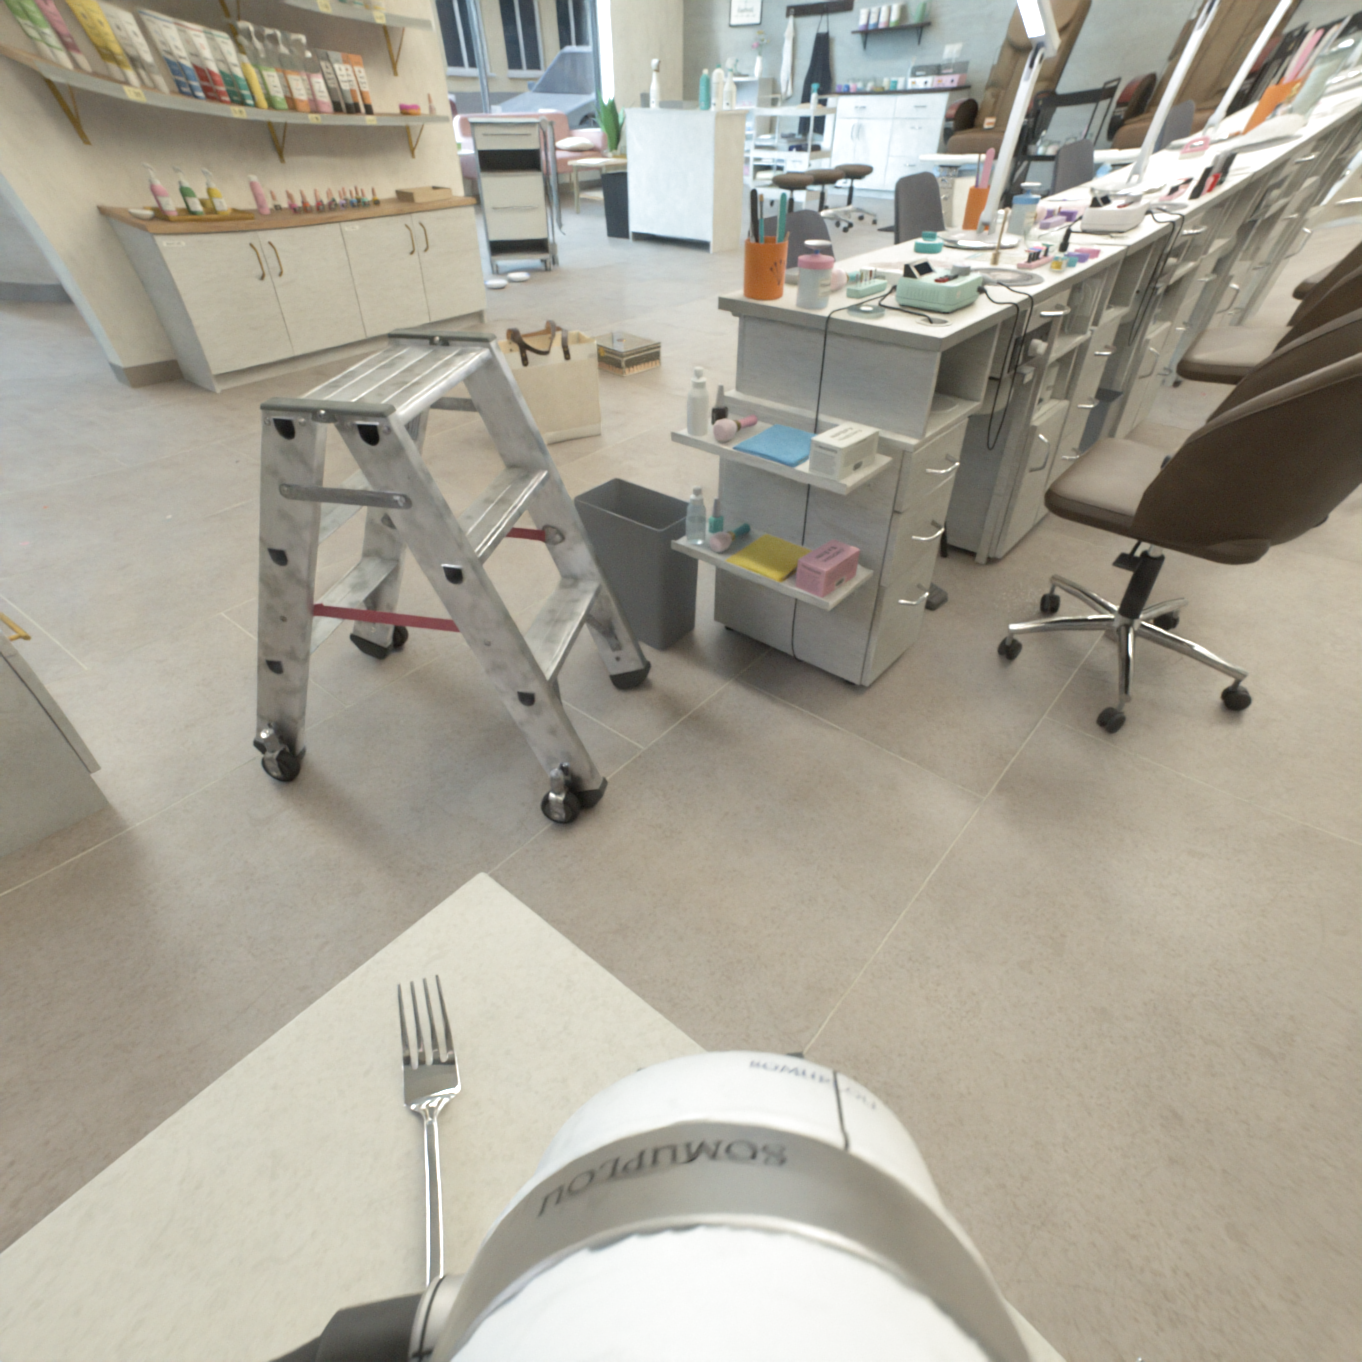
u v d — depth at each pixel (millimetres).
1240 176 2570
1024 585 2211
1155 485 1443
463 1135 367
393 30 3889
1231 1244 1008
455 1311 93
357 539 2441
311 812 1548
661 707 1796
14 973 1289
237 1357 316
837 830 1506
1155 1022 1203
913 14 8263
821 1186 90
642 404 3403
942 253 1930
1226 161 2443
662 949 1305
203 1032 1196
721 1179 89
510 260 5970
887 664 1858
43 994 1258
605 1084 385
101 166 3317
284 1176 355
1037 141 7231
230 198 3609
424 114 3988
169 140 3423
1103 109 7663
